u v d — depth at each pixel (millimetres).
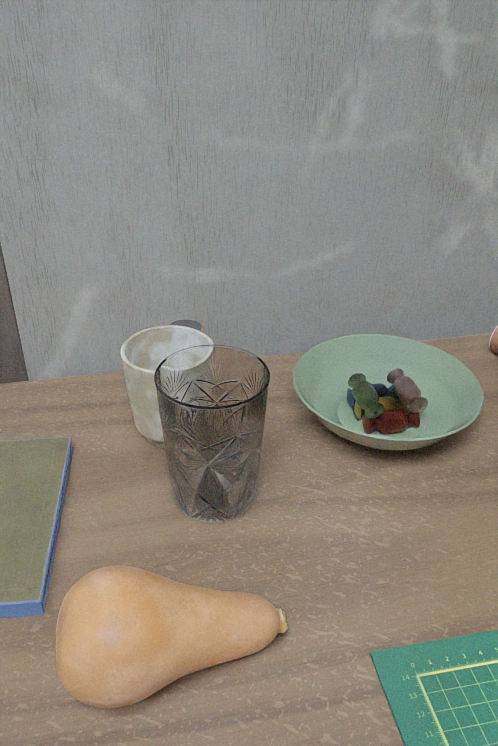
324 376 551
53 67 470
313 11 488
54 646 355
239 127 522
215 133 521
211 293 598
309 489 463
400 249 617
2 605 363
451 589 393
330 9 490
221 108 511
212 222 561
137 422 486
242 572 400
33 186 512
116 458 488
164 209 545
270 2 478
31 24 452
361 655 354
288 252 593
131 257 562
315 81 516
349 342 569
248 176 546
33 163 502
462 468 486
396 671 344
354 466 485
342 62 512
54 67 470
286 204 567
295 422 529
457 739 315
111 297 578
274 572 401
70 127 494
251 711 327
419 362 560
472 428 527
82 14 456
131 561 406
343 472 479
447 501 456
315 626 369
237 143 529
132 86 488
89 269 559
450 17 512
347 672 346
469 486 469
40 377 606
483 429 526
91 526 430
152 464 483
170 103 501
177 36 477
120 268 565
